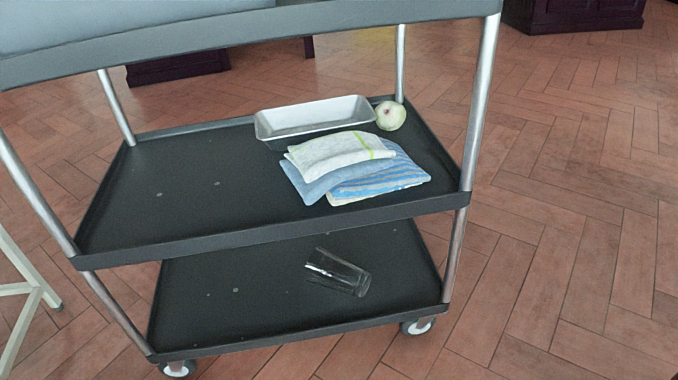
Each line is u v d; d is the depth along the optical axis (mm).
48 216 575
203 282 1043
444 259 1238
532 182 1510
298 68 2679
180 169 862
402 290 977
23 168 525
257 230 662
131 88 2684
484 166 1617
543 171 1560
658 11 3556
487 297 1110
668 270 1108
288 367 988
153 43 447
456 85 2275
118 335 1088
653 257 1156
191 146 940
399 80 989
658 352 907
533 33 2944
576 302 1063
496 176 1558
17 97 2862
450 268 831
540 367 926
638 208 1340
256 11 447
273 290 1007
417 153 840
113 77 2929
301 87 2409
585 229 1285
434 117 1981
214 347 862
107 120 2289
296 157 773
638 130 1762
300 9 455
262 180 803
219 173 836
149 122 2204
